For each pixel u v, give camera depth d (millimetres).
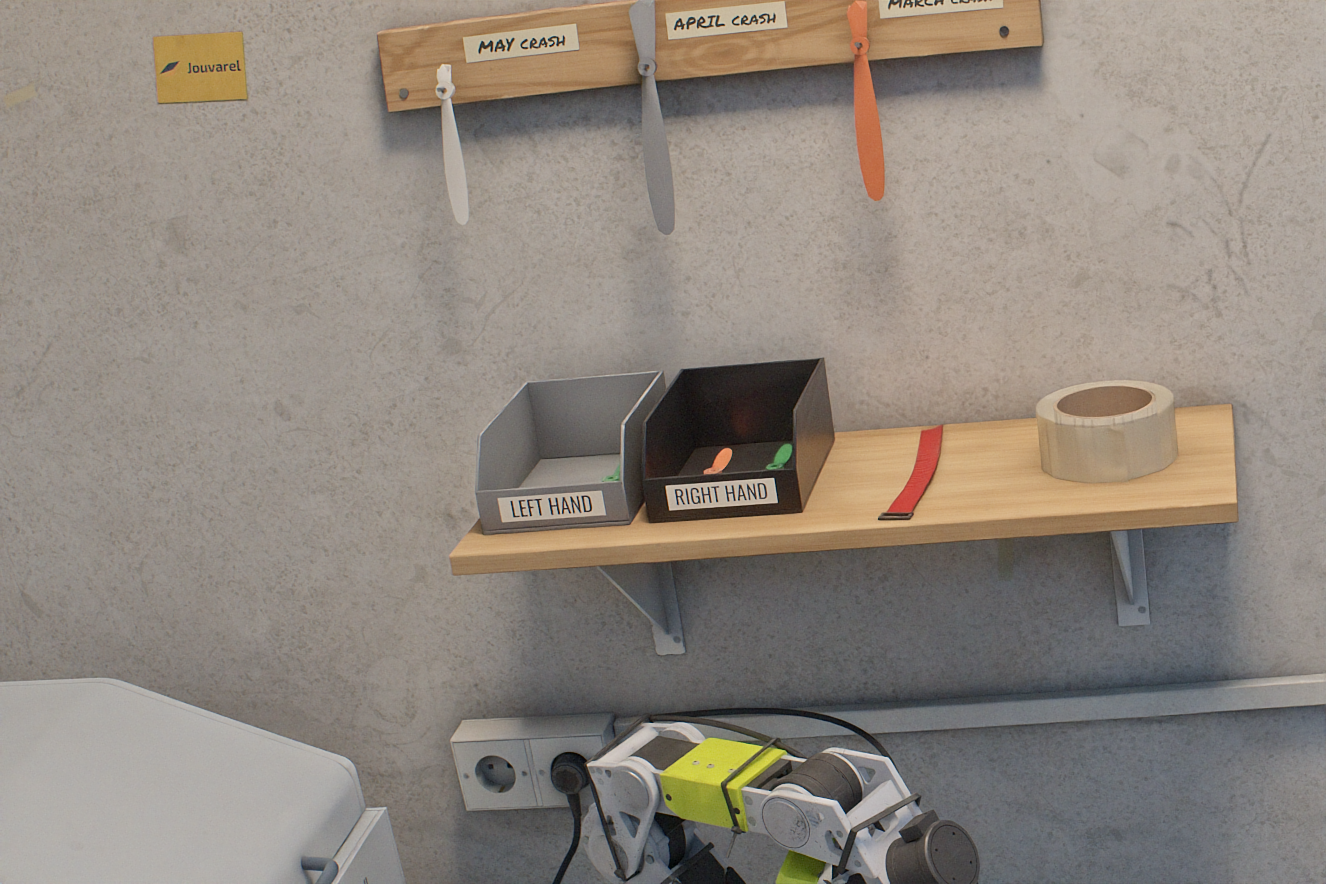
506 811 2024
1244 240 1838
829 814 1597
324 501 1914
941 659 1969
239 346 1863
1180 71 1788
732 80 1788
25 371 1869
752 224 1830
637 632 1959
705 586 1944
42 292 1843
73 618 1955
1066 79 1790
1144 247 1839
